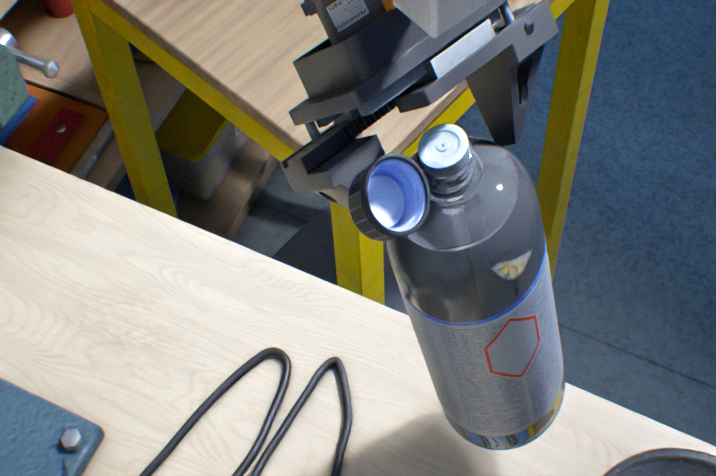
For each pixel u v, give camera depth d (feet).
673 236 5.984
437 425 2.225
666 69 6.768
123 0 3.136
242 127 3.011
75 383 2.313
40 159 4.348
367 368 2.311
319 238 5.017
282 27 3.048
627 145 6.398
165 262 2.498
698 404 5.360
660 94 6.640
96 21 3.394
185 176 5.707
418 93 1.421
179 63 3.071
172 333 2.380
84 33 3.498
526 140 6.447
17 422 2.211
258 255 2.502
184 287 2.454
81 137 4.448
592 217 6.081
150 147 3.949
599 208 6.118
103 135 4.474
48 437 2.188
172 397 2.284
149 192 4.087
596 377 5.465
